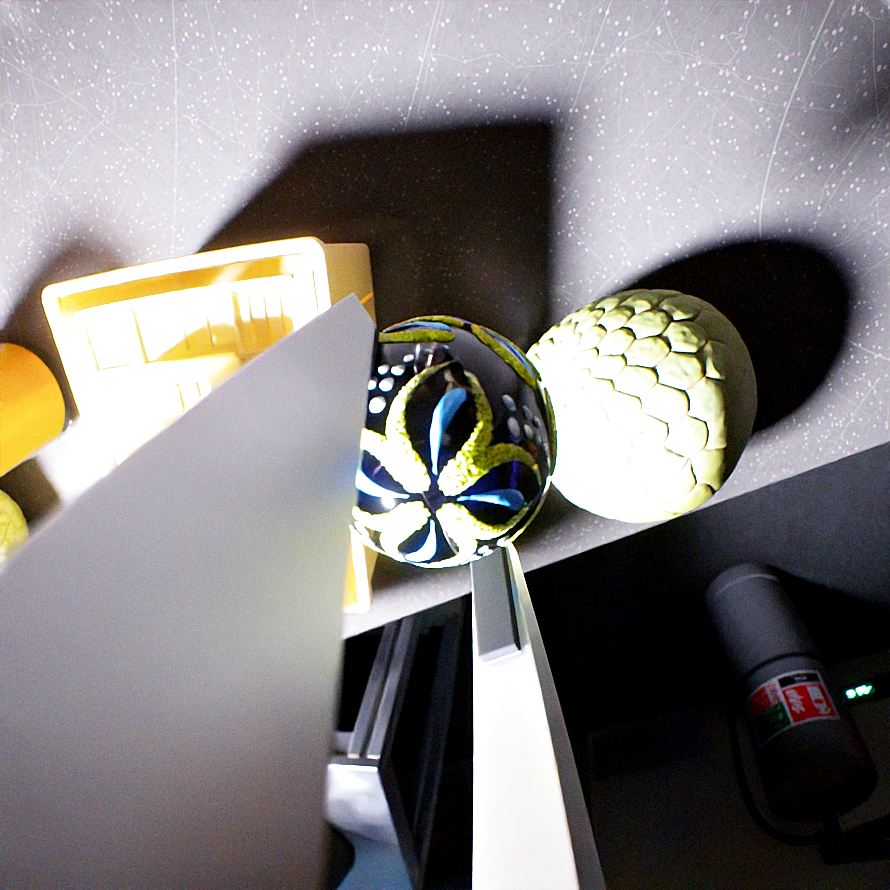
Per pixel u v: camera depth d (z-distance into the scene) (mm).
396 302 263
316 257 169
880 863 934
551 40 181
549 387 226
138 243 258
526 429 74
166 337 198
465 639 1590
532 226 228
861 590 1234
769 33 168
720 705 1431
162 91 211
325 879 704
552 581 1411
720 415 189
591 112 193
